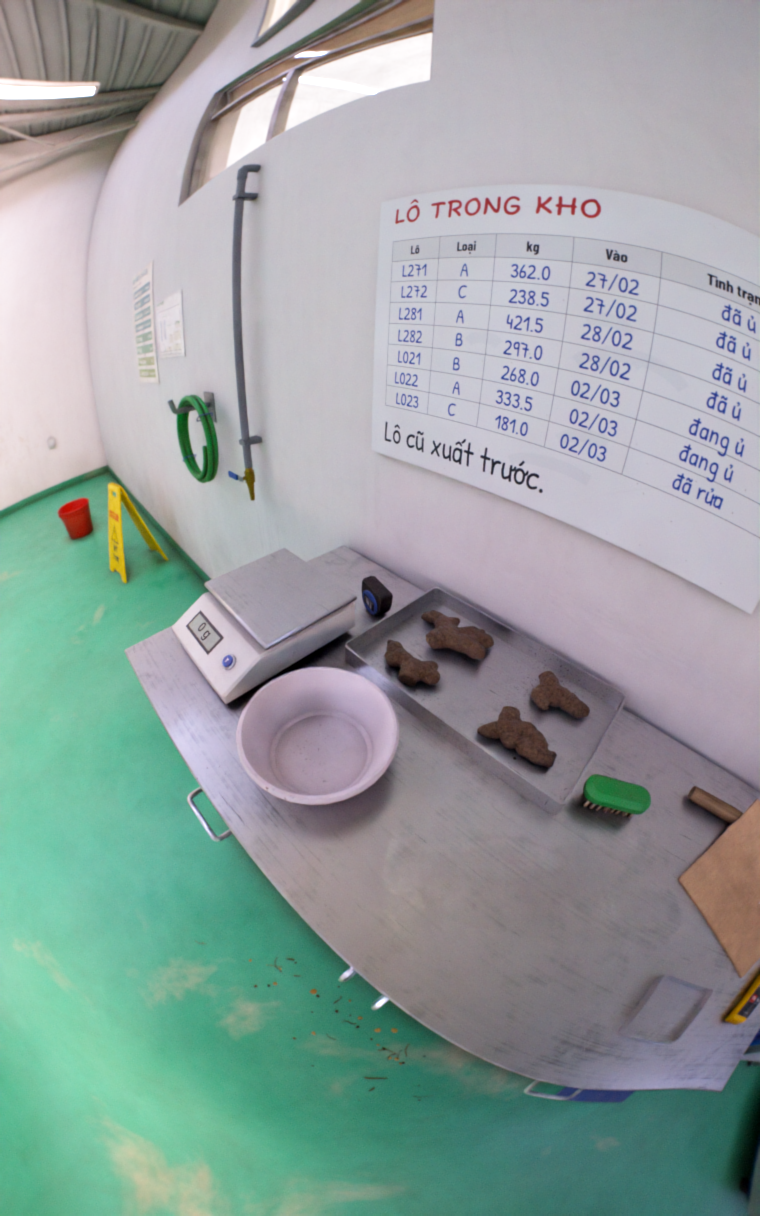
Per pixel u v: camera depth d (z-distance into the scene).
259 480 1.324
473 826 0.502
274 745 0.585
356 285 0.696
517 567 0.746
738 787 0.509
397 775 0.565
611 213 0.326
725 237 0.227
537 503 0.645
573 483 0.584
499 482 0.680
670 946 0.319
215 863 1.104
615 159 0.253
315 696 0.638
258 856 0.448
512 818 0.511
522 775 0.526
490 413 0.631
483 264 0.501
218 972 0.798
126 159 1.157
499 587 0.798
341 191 0.582
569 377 0.510
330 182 0.581
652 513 0.511
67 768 1.264
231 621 0.705
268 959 0.869
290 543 1.343
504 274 0.490
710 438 0.406
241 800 0.510
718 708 0.541
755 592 0.432
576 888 0.420
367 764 0.571
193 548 2.291
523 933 0.377
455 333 0.600
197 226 0.960
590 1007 0.274
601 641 0.675
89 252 2.371
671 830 0.470
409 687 0.699
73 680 1.643
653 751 0.592
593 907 0.394
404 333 0.668
